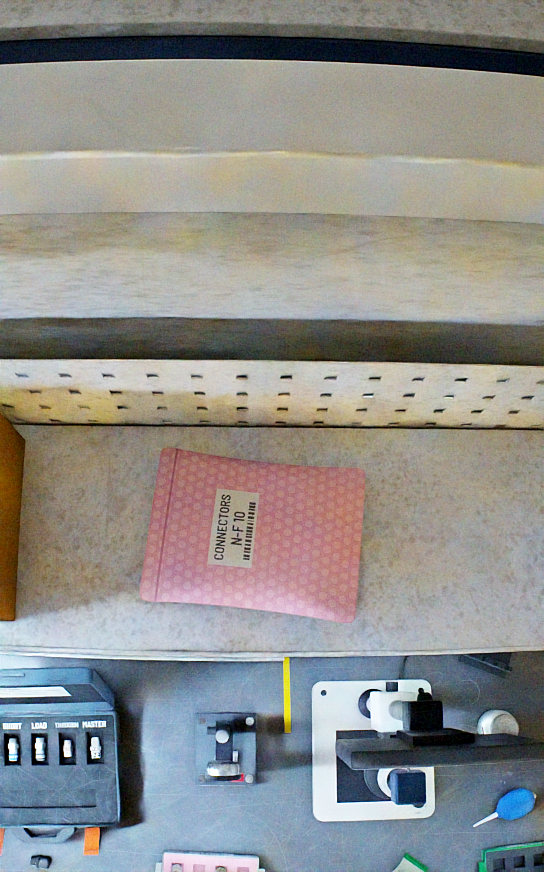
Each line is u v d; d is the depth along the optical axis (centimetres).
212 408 67.7
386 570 67.7
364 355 67.4
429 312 59.3
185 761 133.9
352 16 44.7
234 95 41.7
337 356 67.7
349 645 65.3
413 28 44.5
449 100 42.2
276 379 61.2
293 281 54.7
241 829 130.0
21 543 67.4
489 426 72.6
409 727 94.3
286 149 40.4
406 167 41.3
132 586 66.4
